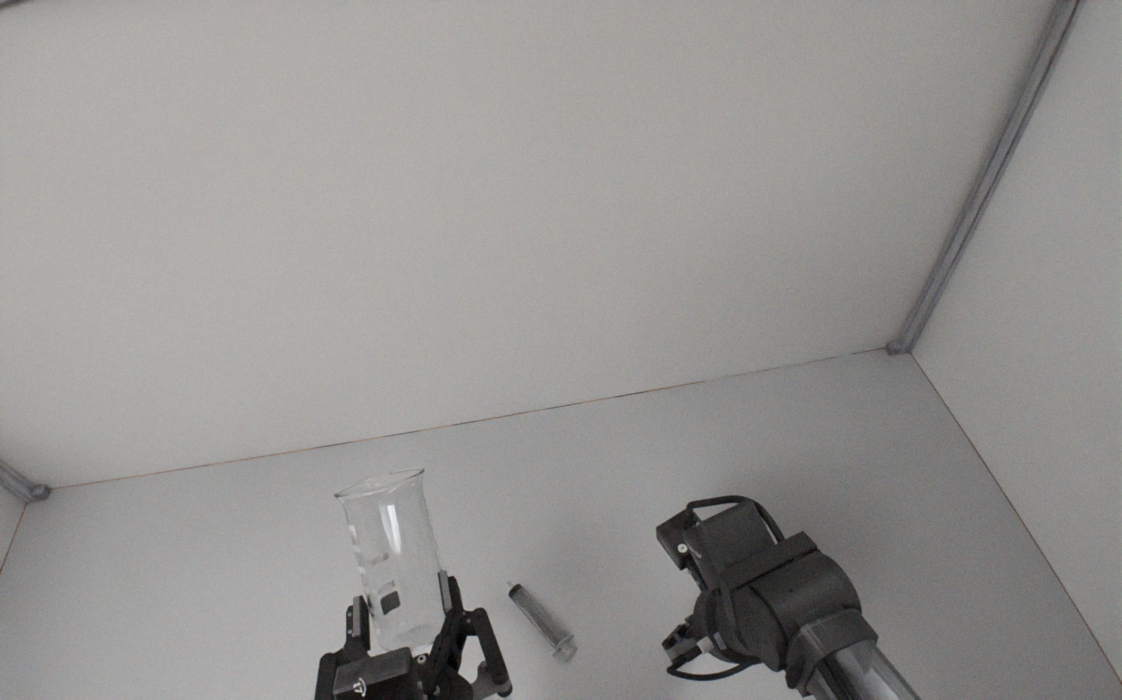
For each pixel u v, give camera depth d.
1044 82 0.647
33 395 0.769
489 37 0.546
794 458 0.885
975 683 0.667
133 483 0.924
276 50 0.521
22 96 0.502
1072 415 0.688
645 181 0.689
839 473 0.864
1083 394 0.669
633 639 0.735
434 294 0.760
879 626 0.721
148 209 0.608
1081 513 0.690
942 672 0.679
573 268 0.767
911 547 0.783
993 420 0.825
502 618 0.762
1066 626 0.696
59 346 0.717
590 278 0.784
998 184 0.752
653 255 0.773
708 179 0.701
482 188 0.661
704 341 0.916
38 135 0.530
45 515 0.892
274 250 0.673
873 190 0.752
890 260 0.853
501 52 0.557
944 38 0.614
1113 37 0.559
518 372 0.897
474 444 0.939
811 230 0.786
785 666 0.400
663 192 0.704
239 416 0.868
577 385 0.943
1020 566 0.752
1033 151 0.688
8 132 0.522
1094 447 0.662
